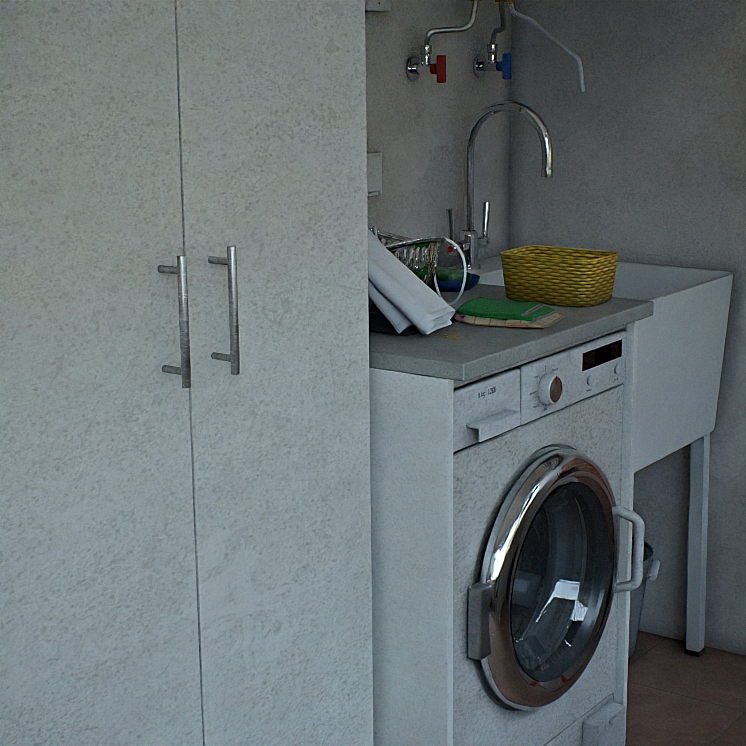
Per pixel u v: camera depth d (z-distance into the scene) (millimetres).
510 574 2379
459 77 3230
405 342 2352
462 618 2366
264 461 2095
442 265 3265
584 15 3264
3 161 1655
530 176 3418
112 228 1803
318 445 2194
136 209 1832
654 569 3264
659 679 3204
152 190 1850
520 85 3389
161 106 1845
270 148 2024
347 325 2216
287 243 2079
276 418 2106
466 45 3237
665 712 3047
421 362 2236
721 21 3085
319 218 2130
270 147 2024
